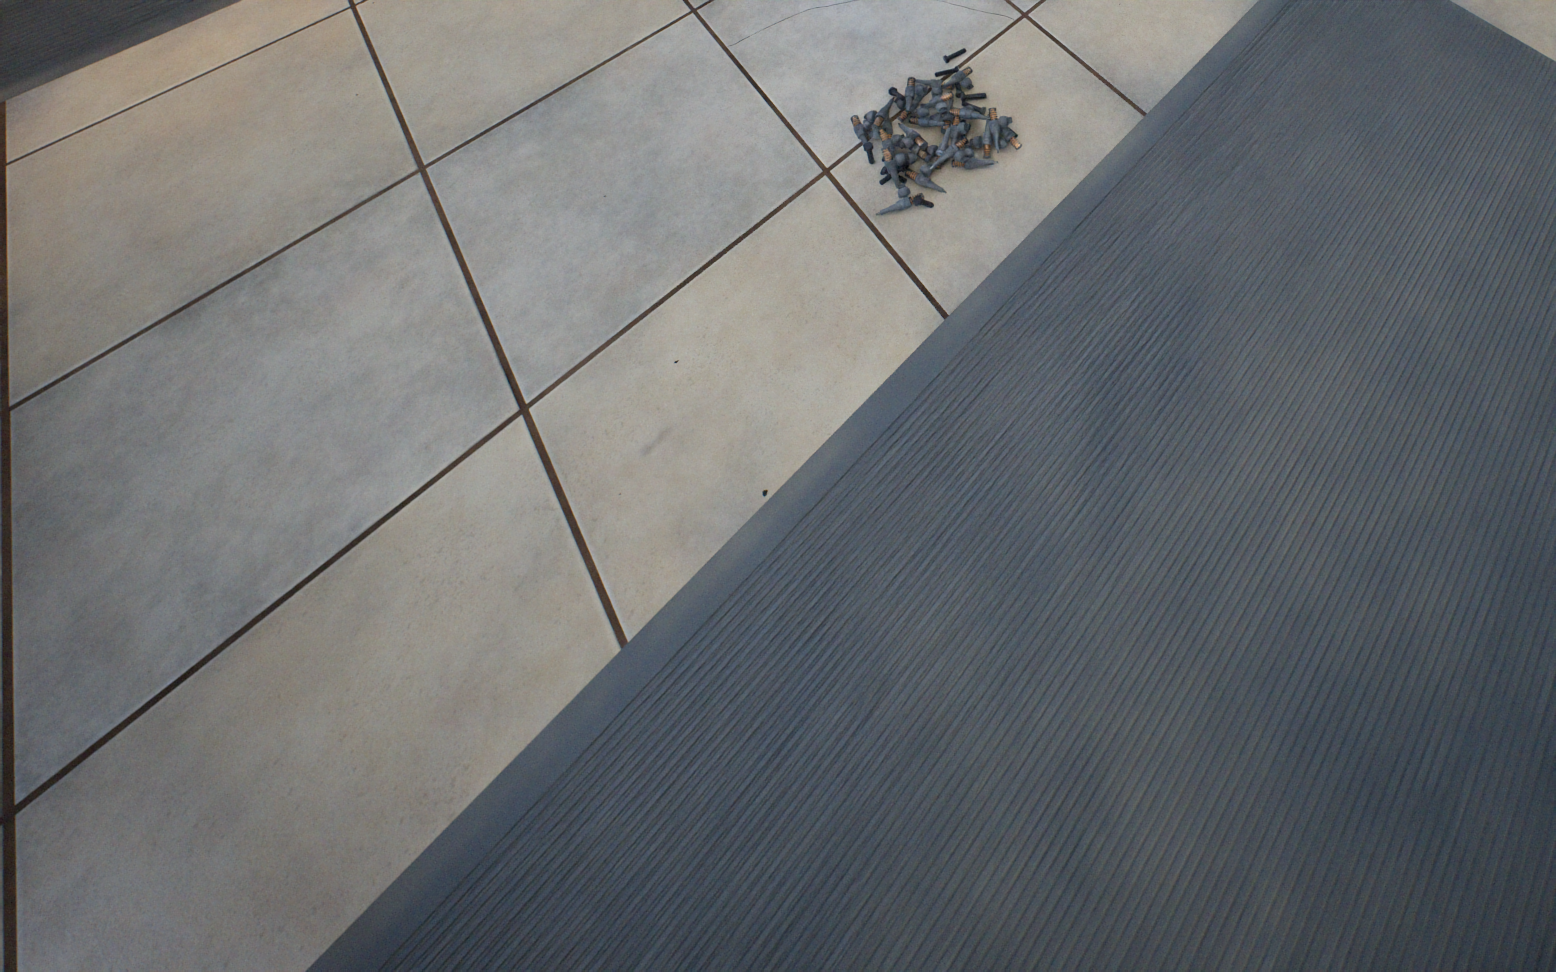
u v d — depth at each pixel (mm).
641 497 414
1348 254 523
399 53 619
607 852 322
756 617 377
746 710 354
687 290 493
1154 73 632
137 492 408
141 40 618
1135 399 453
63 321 466
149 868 318
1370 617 386
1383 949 311
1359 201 551
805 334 476
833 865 323
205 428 430
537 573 390
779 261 509
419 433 431
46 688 354
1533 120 608
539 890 315
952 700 360
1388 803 341
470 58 618
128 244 501
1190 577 395
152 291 481
